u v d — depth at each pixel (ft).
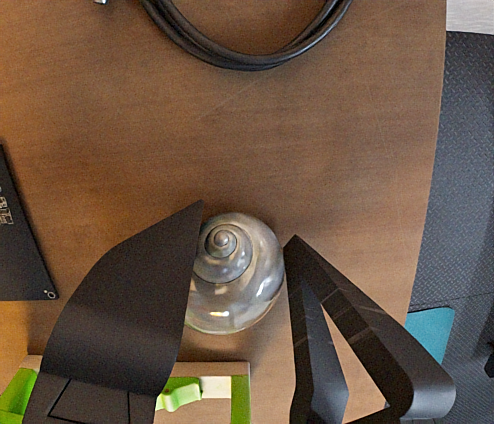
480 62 2.898
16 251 0.433
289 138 0.392
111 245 0.445
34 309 0.492
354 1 0.329
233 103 0.372
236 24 0.337
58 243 0.441
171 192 0.416
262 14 0.333
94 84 0.356
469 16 1.529
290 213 0.435
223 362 0.547
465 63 2.904
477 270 3.988
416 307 4.194
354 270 0.479
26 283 0.457
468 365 4.845
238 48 0.347
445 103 3.072
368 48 0.351
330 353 0.342
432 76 0.365
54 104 0.362
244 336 0.527
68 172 0.398
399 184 0.423
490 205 3.584
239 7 0.329
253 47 0.347
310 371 0.318
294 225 0.443
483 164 3.362
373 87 0.369
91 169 0.398
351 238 0.455
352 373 0.580
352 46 0.350
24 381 0.478
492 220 3.674
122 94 0.362
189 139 0.388
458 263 3.919
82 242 0.442
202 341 0.528
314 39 0.319
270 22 0.337
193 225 0.294
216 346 0.534
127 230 0.436
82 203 0.417
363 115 0.383
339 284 0.327
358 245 0.460
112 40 0.337
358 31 0.343
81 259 0.454
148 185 0.410
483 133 3.211
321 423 0.309
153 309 0.166
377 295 0.501
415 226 0.451
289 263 0.414
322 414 0.309
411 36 0.345
